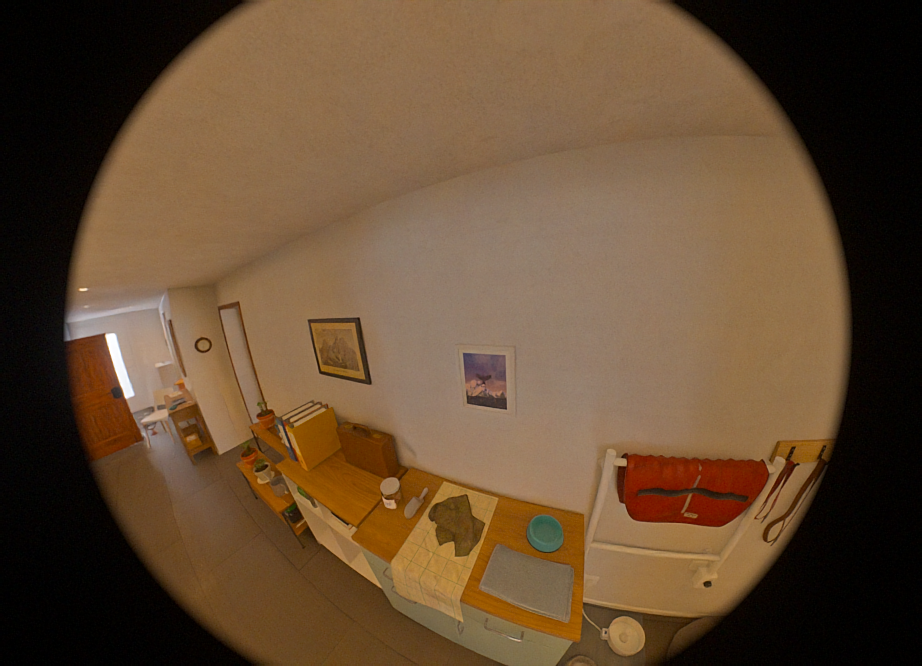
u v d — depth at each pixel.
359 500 0.984
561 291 0.689
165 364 3.406
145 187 0.364
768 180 0.356
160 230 0.619
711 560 0.510
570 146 0.559
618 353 0.651
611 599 0.838
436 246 0.843
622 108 0.380
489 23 0.218
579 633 0.401
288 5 0.145
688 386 0.571
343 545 1.168
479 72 0.314
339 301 1.161
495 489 0.987
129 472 1.610
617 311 0.629
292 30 0.181
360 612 0.938
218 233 0.849
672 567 0.668
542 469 0.855
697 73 0.236
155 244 0.720
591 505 0.792
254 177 0.522
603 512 0.774
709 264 0.487
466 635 0.669
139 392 3.192
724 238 0.453
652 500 0.568
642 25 0.183
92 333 2.395
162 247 0.781
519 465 0.899
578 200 0.607
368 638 0.800
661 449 0.637
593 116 0.421
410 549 0.730
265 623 0.764
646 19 0.172
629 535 0.739
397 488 0.910
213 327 2.329
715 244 0.468
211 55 0.166
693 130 0.399
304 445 1.163
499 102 0.394
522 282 0.737
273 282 1.470
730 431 0.524
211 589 0.849
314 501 1.164
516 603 0.512
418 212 0.844
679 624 0.624
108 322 2.685
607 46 0.236
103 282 0.913
